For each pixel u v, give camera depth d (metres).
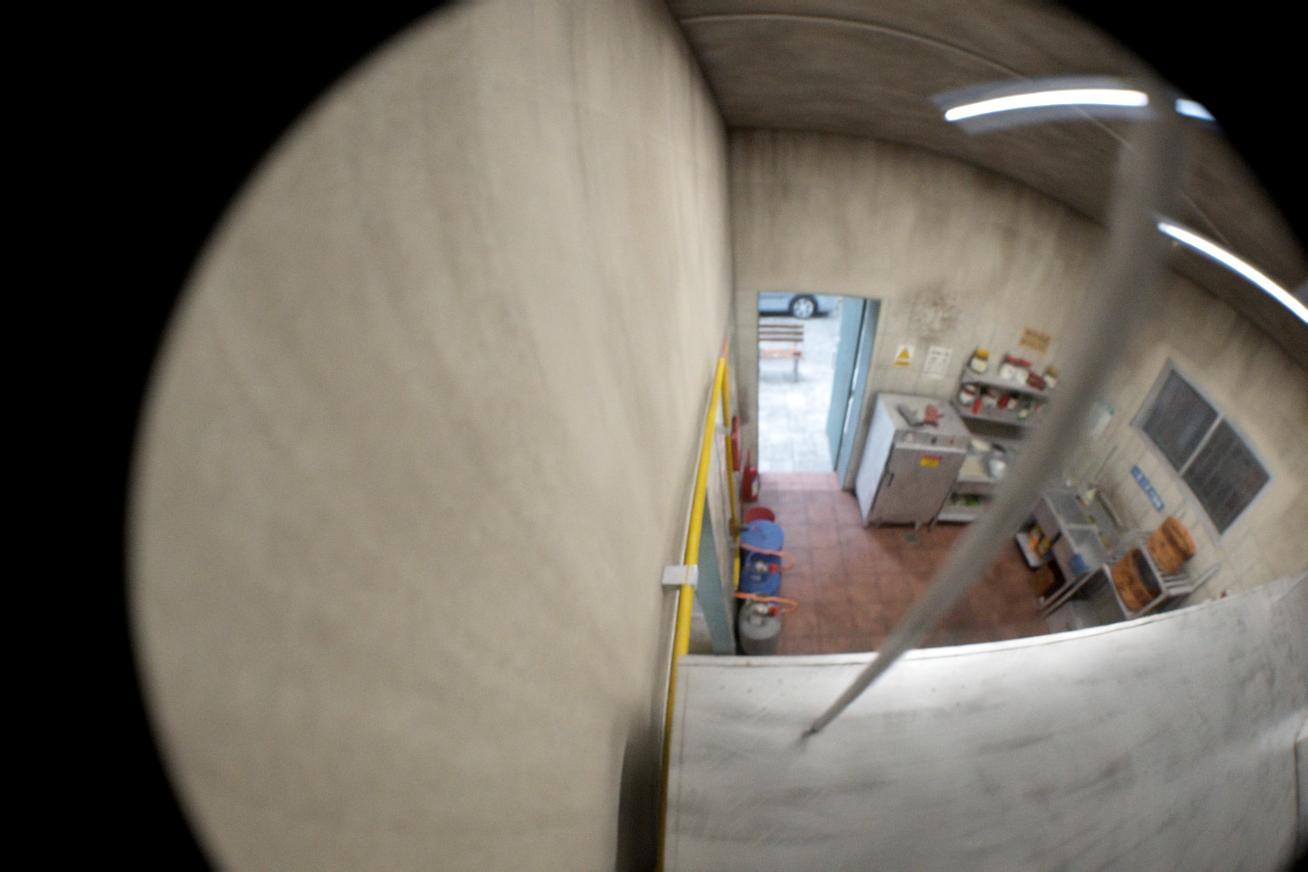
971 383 2.668
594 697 0.332
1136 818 0.209
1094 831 0.220
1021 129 0.467
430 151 0.056
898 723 0.335
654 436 0.561
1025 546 3.199
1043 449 0.056
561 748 0.255
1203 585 1.332
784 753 0.323
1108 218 0.950
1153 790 0.222
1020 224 1.483
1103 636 0.370
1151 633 0.361
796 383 5.350
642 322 0.453
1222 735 0.217
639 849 0.390
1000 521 0.073
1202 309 0.864
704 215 0.863
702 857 0.261
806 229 1.818
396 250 0.075
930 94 0.466
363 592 0.096
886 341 2.484
